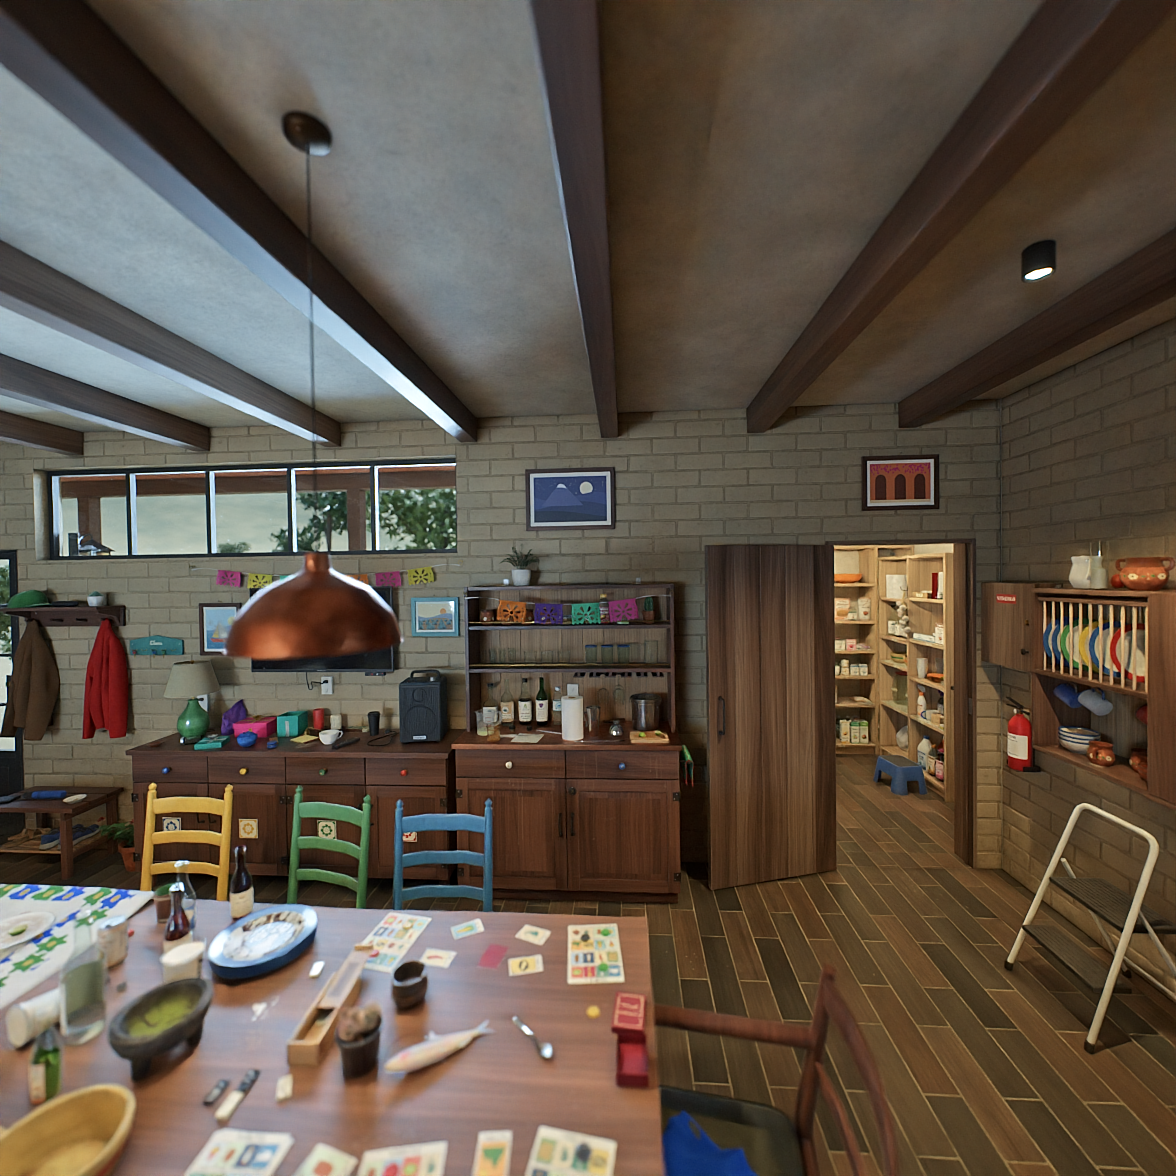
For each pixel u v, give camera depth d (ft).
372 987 4.557
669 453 10.866
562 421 10.997
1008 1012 7.126
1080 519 8.630
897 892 9.835
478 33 3.275
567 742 9.584
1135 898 6.558
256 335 7.253
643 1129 3.354
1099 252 5.635
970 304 6.698
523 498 11.082
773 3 3.127
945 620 13.577
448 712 11.267
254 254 4.623
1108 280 5.945
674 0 3.103
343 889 10.196
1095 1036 6.502
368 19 3.183
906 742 16.508
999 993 7.449
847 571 18.376
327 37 3.285
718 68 3.525
